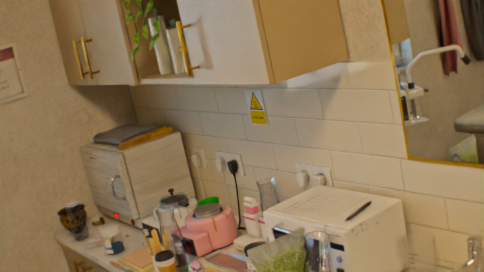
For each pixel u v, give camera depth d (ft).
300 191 7.776
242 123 8.303
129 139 9.391
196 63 6.810
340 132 6.921
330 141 7.090
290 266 5.878
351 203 6.443
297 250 5.938
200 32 6.581
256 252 5.781
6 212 9.514
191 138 9.426
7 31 9.354
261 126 8.003
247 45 6.036
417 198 6.313
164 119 9.899
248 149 8.371
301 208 6.614
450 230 6.082
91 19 8.530
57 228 10.006
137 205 9.075
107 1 8.010
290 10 6.031
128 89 10.575
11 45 9.356
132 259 8.074
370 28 6.191
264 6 5.859
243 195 8.789
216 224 7.882
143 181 9.091
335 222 6.077
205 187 9.532
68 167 10.062
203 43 6.597
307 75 7.064
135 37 7.486
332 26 6.338
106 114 10.381
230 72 6.378
